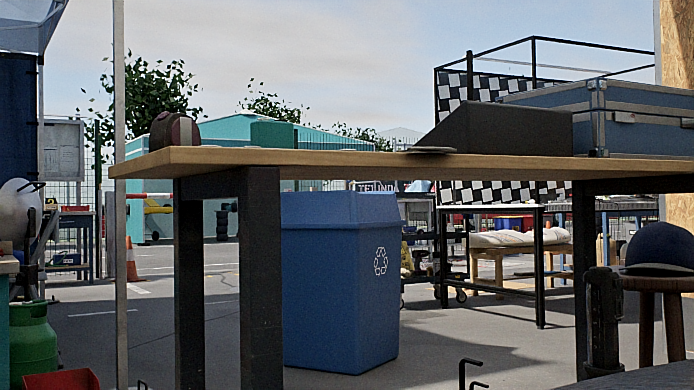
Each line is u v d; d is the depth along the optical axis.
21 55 5.678
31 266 2.816
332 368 3.120
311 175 0.931
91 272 7.170
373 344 3.179
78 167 7.632
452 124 0.923
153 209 15.912
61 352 3.703
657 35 3.371
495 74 5.339
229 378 3.068
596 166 0.942
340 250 3.086
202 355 0.931
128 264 7.354
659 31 3.359
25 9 5.458
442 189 5.081
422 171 0.876
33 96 5.715
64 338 4.111
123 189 2.747
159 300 5.762
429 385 2.887
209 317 4.808
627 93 1.058
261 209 0.694
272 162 0.699
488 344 3.709
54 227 3.598
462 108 0.907
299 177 0.986
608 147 1.029
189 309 0.924
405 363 3.298
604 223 5.890
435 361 3.328
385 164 0.768
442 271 5.003
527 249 5.596
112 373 3.203
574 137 1.057
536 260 4.147
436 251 5.208
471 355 3.446
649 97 1.089
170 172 0.792
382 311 3.259
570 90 1.063
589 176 1.149
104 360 3.485
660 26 3.355
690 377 0.096
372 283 3.169
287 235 3.236
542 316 4.133
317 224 3.125
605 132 1.026
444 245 5.022
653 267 1.395
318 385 2.920
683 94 1.140
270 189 0.699
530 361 3.292
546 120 0.985
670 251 1.451
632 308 4.866
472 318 4.564
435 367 3.205
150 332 4.260
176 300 0.930
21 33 5.708
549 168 0.897
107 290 6.557
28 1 5.231
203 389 0.930
